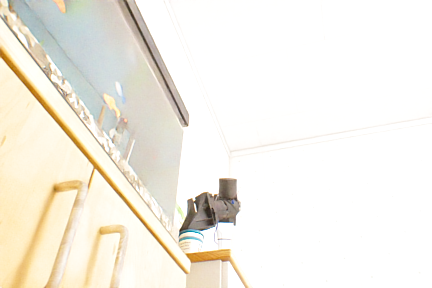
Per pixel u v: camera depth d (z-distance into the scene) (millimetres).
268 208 2763
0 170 312
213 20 2318
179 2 2236
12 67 349
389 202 2531
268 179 2936
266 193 2855
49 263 348
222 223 1415
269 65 2559
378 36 2379
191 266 836
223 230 1398
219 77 2642
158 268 572
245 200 2866
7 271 301
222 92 2743
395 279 2204
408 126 2883
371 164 2766
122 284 464
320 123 2958
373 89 2696
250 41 2423
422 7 2230
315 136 3069
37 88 370
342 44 2427
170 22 2238
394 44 2419
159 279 568
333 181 2760
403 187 2574
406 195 2530
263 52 2483
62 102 405
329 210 2615
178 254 650
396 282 2192
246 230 2694
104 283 428
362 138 2944
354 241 2422
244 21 2319
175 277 629
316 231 2540
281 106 2833
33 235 335
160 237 590
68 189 372
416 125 2873
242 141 3130
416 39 2389
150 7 1937
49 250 351
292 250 2498
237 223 2752
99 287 417
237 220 2769
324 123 2957
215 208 1070
